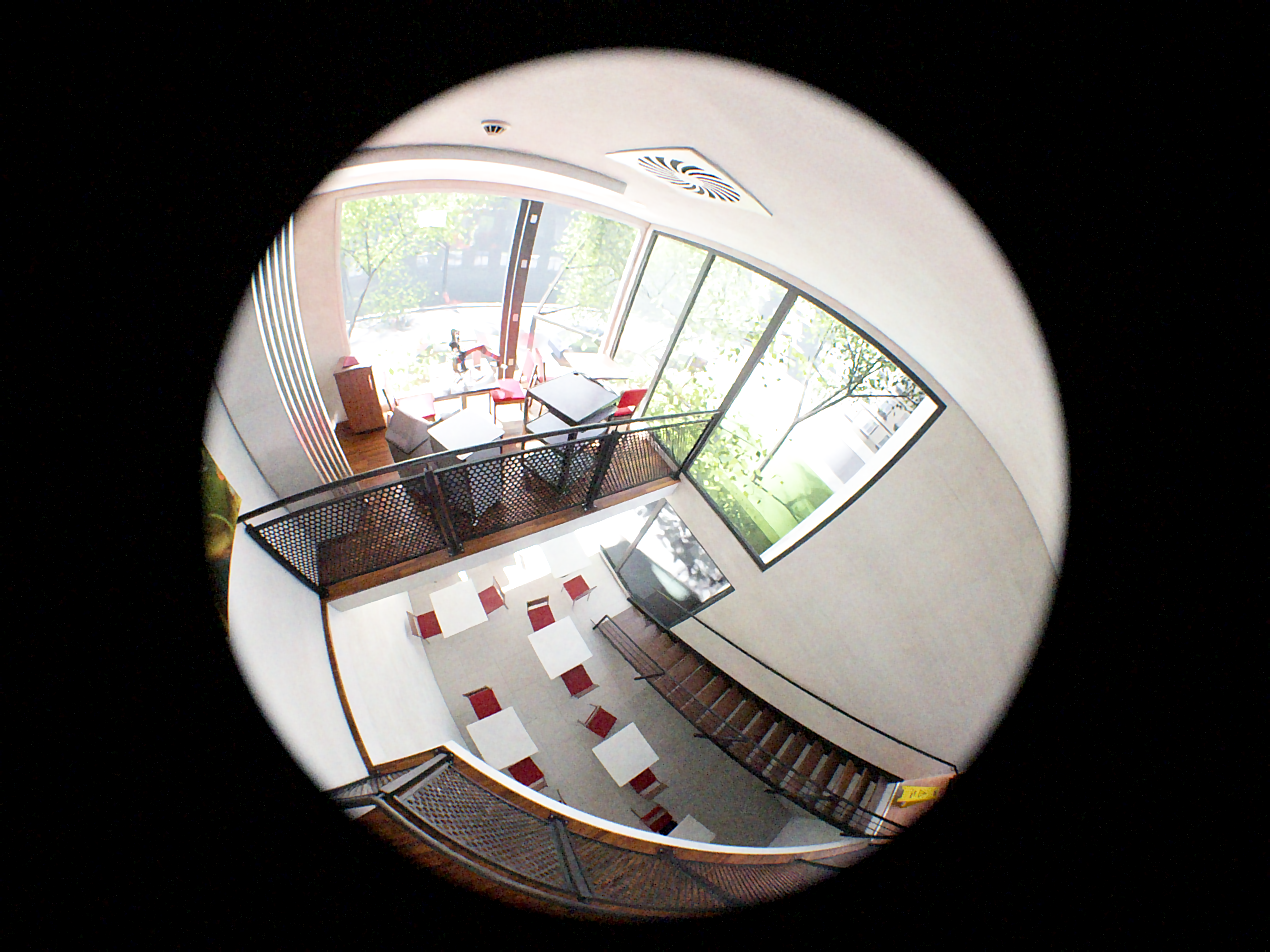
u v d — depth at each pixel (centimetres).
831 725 238.9
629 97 22.8
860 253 56.2
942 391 122.5
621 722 405.8
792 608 274.7
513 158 70.5
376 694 148.9
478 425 194.7
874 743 183.7
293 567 99.6
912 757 133.4
